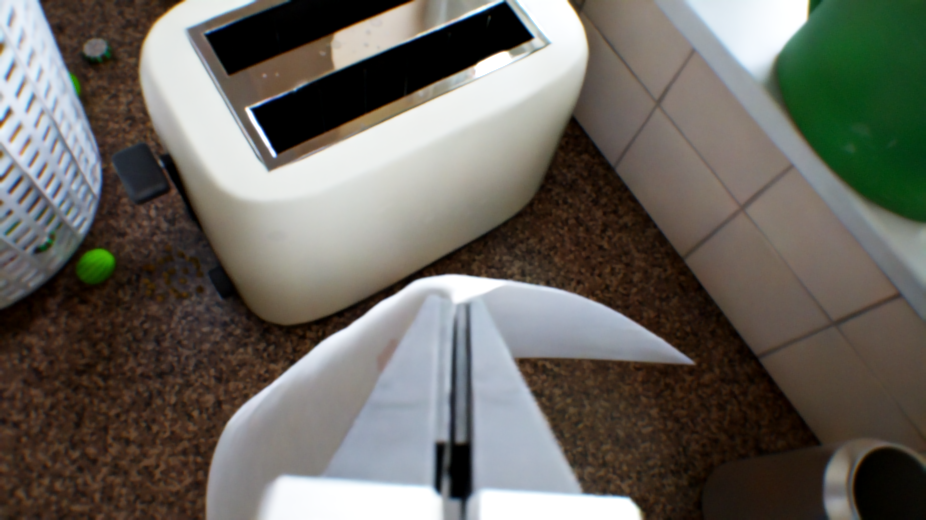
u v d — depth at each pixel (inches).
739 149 17.61
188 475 17.90
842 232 15.94
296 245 14.45
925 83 11.70
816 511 14.01
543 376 20.18
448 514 5.68
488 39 16.85
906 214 13.92
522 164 17.66
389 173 14.00
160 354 19.00
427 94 14.45
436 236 18.52
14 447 17.59
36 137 14.69
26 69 13.54
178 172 14.66
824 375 18.85
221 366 19.09
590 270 21.69
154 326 19.27
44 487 17.33
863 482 16.04
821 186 14.77
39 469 17.48
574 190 22.74
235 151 13.41
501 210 19.96
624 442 19.74
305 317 18.77
